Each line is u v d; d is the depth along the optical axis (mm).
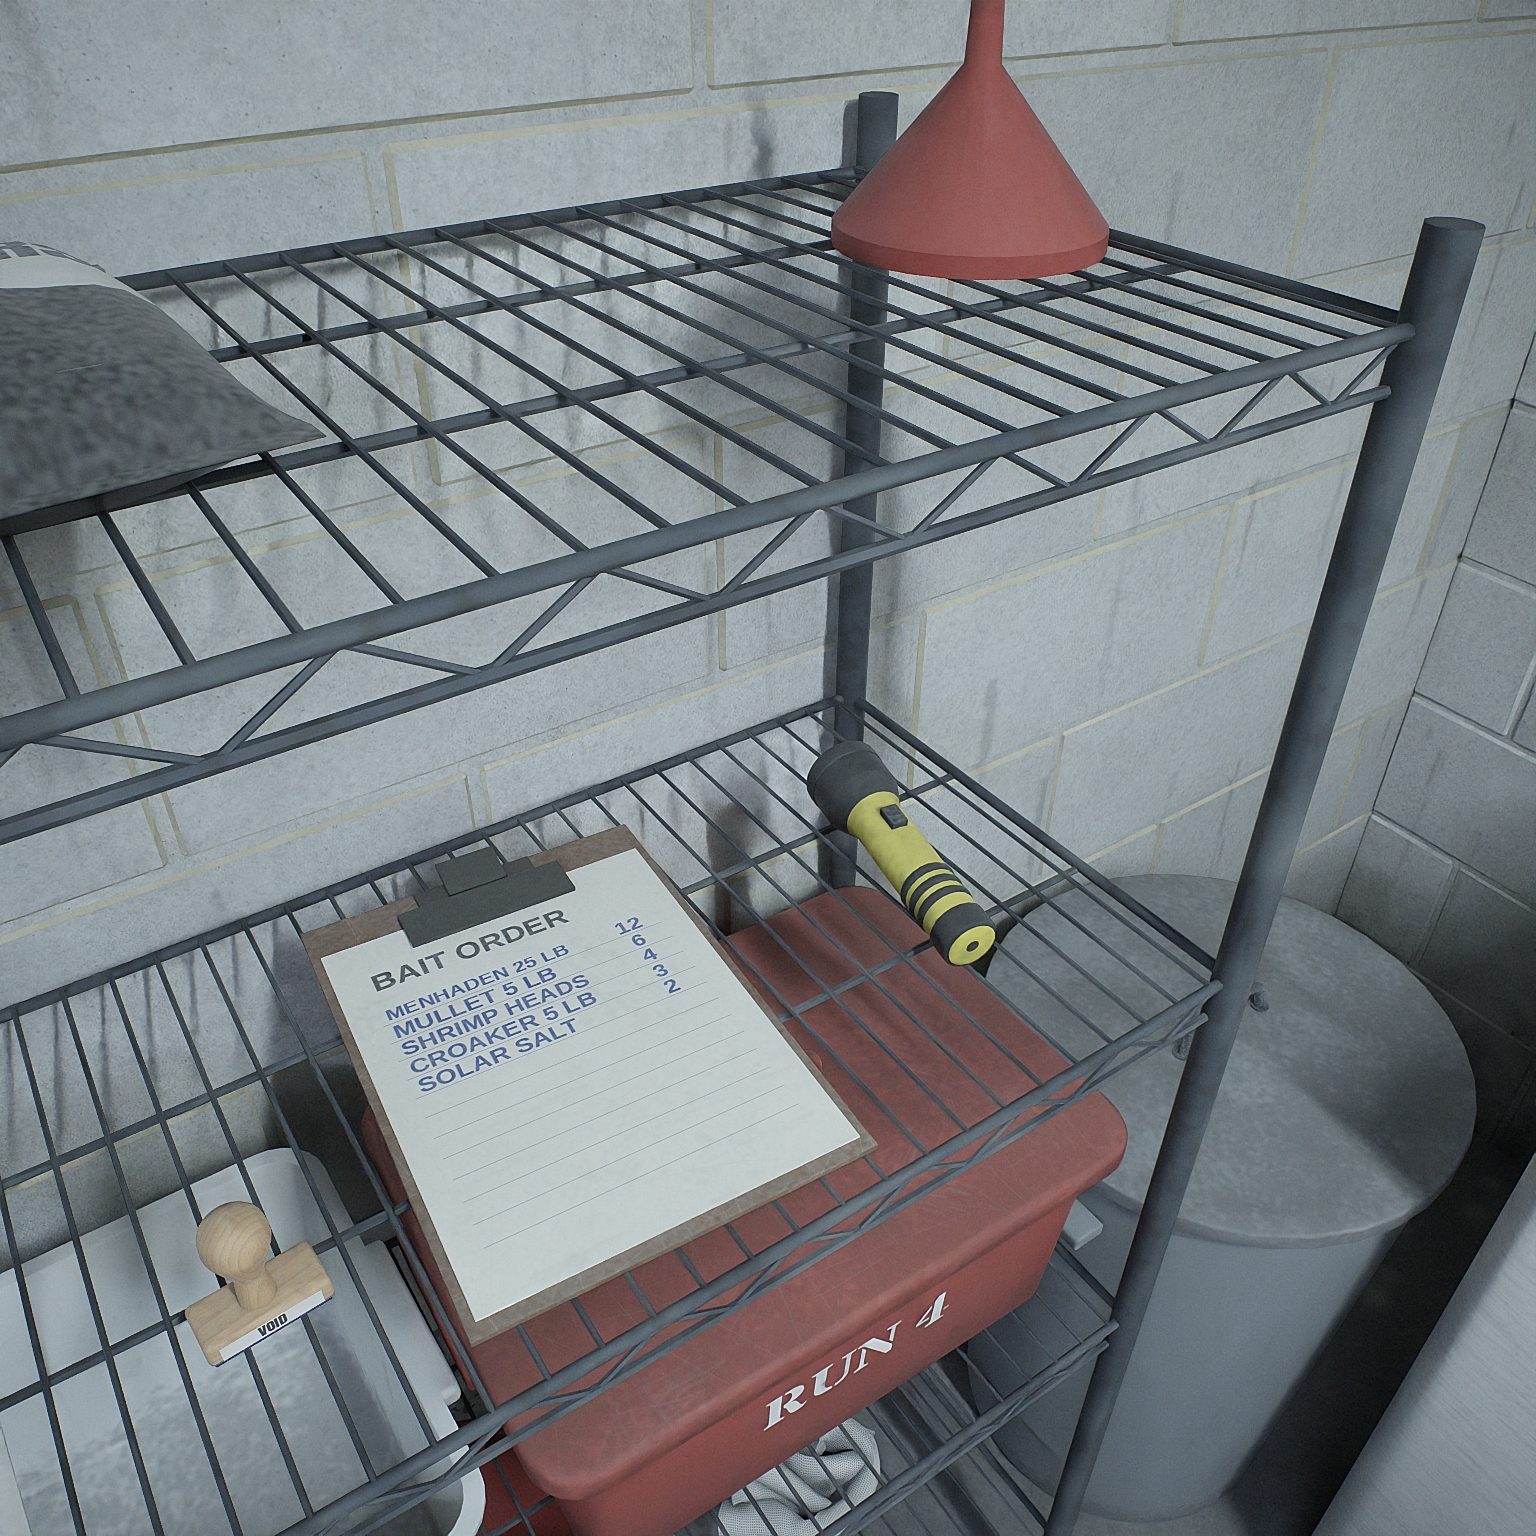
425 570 810
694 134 764
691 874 1094
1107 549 1196
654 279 624
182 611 734
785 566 977
